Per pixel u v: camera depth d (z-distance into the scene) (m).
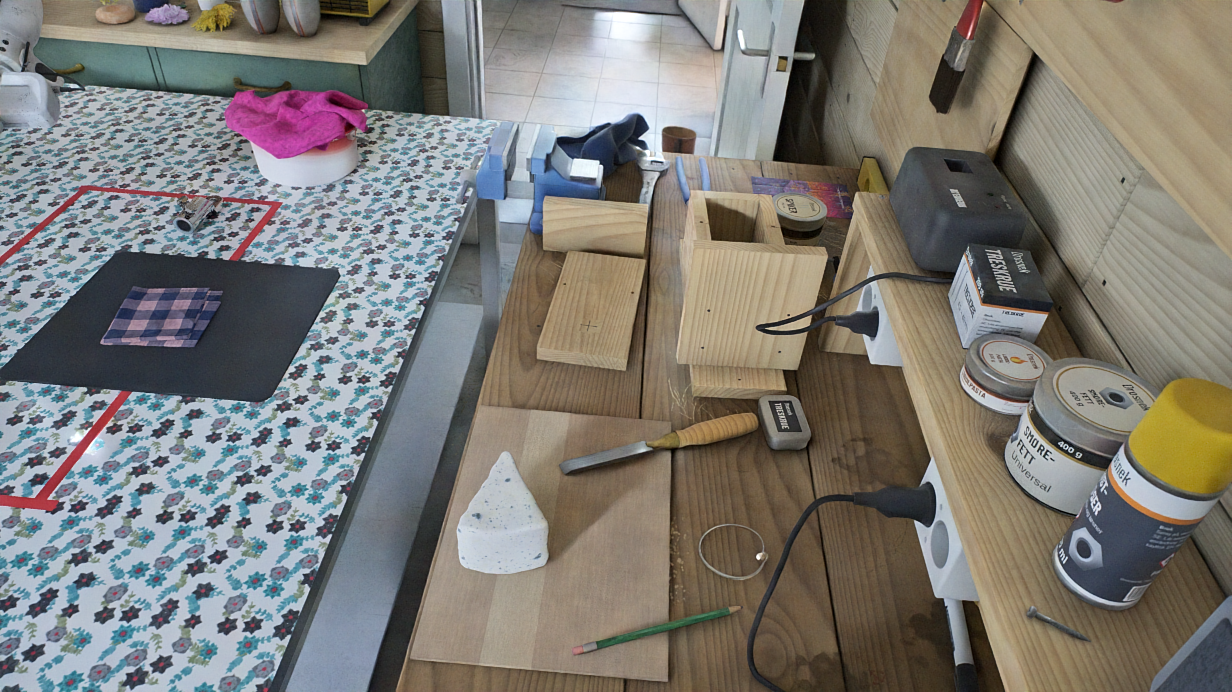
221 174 1.668
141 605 0.917
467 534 0.791
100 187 1.598
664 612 0.807
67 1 2.143
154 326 1.275
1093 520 0.545
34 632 0.884
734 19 2.294
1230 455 0.469
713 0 4.570
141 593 0.928
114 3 2.136
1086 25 0.780
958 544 0.645
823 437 1.016
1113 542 0.533
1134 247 0.725
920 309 0.826
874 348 0.906
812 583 0.849
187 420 1.138
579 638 0.779
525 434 0.981
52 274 1.375
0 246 1.427
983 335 0.741
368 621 1.516
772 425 0.993
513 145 1.333
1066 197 0.846
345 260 1.461
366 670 1.442
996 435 0.691
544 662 0.758
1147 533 0.516
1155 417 0.494
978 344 0.730
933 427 0.701
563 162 1.348
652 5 5.181
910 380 0.766
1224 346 0.606
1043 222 0.890
